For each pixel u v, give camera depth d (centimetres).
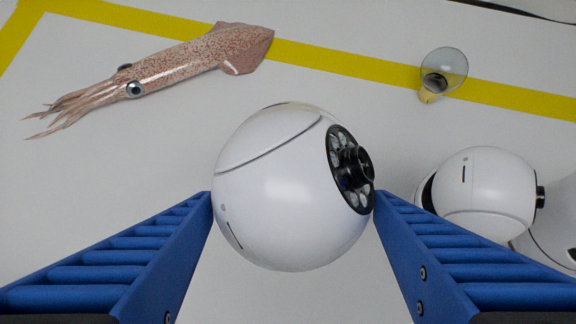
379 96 43.8
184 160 39.7
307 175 12.3
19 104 41.4
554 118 43.6
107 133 40.5
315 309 34.6
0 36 44.7
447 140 41.9
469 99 44.1
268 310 34.4
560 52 47.3
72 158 39.3
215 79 43.8
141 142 40.3
